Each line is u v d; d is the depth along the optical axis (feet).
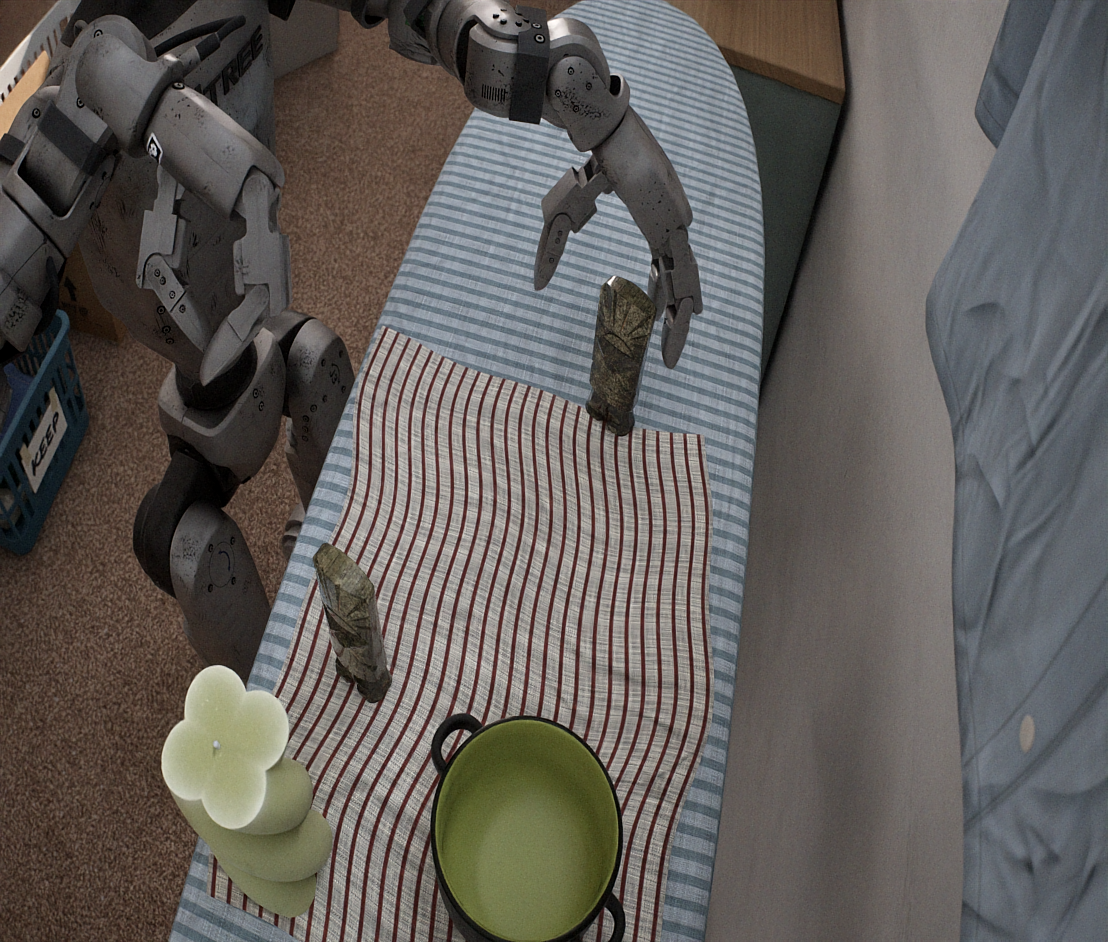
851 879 2.165
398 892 1.768
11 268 1.339
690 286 2.107
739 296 2.722
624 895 1.806
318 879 1.759
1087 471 0.792
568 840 1.830
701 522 2.288
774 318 4.855
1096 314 0.823
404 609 2.095
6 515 4.886
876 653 2.379
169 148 1.409
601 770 1.689
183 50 1.918
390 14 2.178
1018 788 0.883
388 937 1.717
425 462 2.303
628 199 1.987
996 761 0.946
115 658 4.983
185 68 1.491
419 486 2.267
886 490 2.561
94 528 5.406
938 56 2.513
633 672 2.069
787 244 4.505
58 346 5.095
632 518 2.278
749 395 2.527
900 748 2.035
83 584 5.196
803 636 3.280
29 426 5.373
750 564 4.743
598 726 1.996
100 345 6.175
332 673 1.995
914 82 2.785
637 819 1.893
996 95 1.297
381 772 1.895
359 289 6.631
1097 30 0.816
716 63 3.403
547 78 1.865
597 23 3.460
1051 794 0.806
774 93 3.950
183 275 2.228
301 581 2.106
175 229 1.497
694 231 2.851
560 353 2.531
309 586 2.096
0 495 5.196
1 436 5.050
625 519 2.275
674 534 2.264
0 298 1.318
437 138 7.616
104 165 1.445
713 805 1.930
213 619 2.884
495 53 1.803
